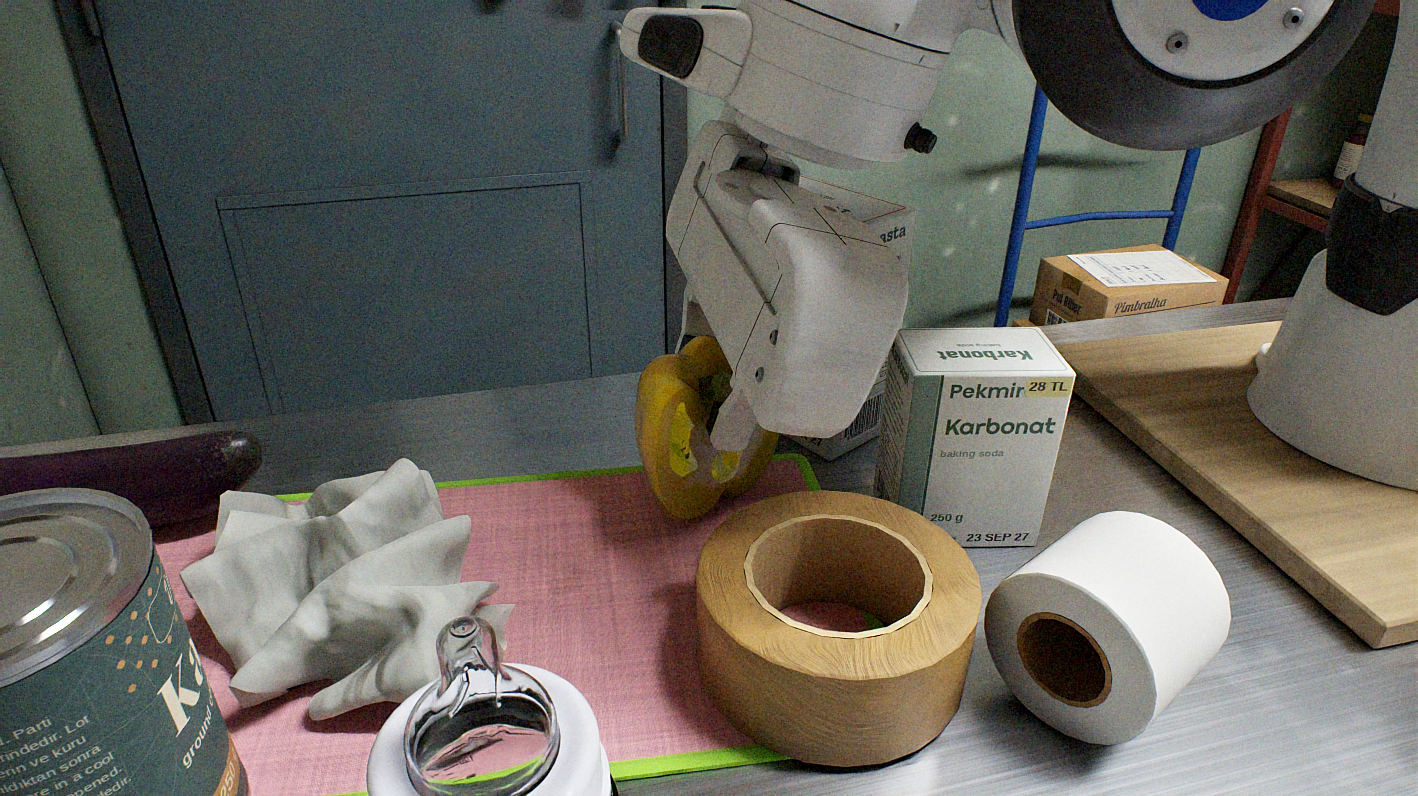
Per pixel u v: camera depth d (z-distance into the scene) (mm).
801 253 335
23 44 1329
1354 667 389
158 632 270
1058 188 1894
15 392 1362
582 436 552
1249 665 391
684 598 425
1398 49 450
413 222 1592
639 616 414
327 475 516
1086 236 1970
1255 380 563
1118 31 250
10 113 1367
